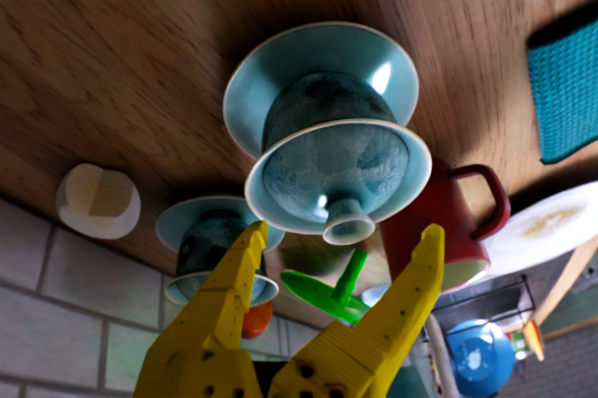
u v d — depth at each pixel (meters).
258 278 0.282
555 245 0.495
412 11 0.183
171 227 0.321
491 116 0.259
